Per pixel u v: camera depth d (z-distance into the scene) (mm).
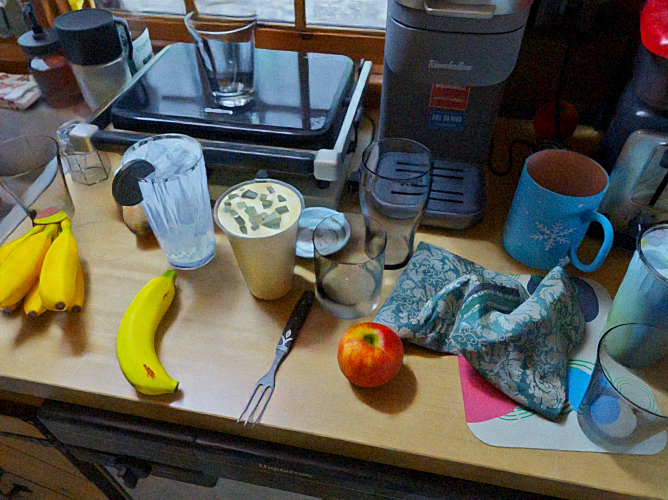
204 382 534
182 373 542
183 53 803
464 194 694
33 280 579
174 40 951
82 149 662
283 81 735
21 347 567
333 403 516
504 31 492
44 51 842
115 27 719
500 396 518
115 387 531
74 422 551
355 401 518
